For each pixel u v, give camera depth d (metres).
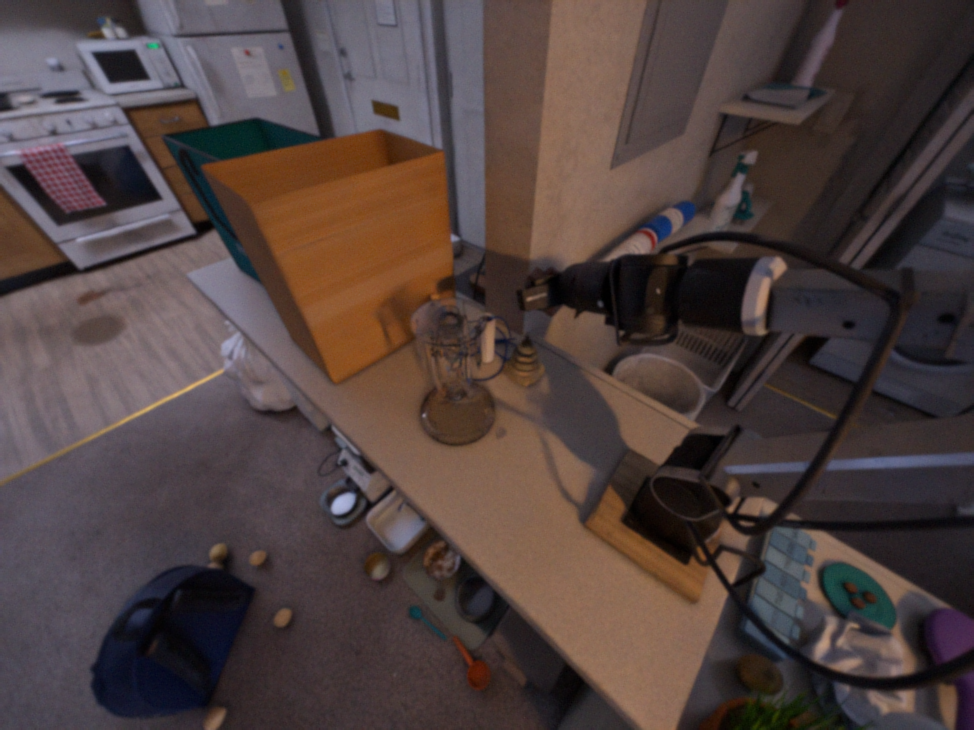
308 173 0.626
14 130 2.076
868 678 0.226
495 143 0.568
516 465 0.567
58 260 2.469
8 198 2.207
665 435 0.609
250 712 1.039
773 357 1.689
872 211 1.173
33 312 2.280
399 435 0.602
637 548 0.473
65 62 2.459
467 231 2.889
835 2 1.064
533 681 0.890
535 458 0.576
